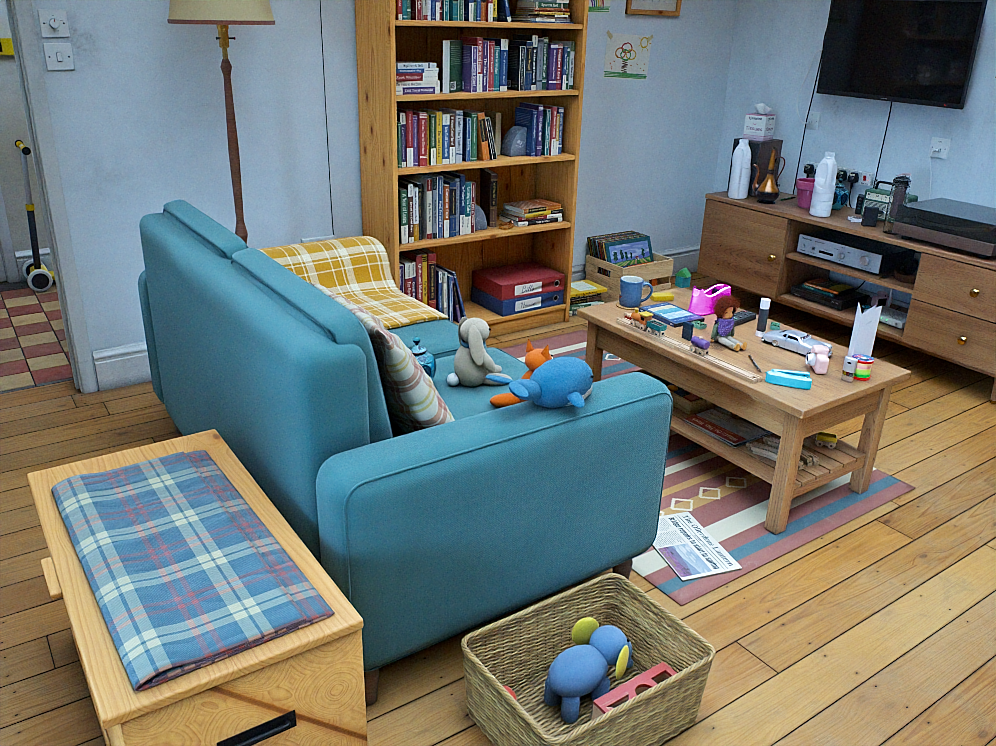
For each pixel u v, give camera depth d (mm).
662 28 4163
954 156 3618
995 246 3137
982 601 2146
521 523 1766
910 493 2641
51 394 3151
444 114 3337
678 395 2824
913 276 3512
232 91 3103
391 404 1793
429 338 2591
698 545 2334
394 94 3132
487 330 2206
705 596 2144
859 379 2386
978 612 2104
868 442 2549
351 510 1511
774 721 1762
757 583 2199
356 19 3235
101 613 1350
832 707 1801
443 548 1659
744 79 4453
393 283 3013
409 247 3405
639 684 1714
